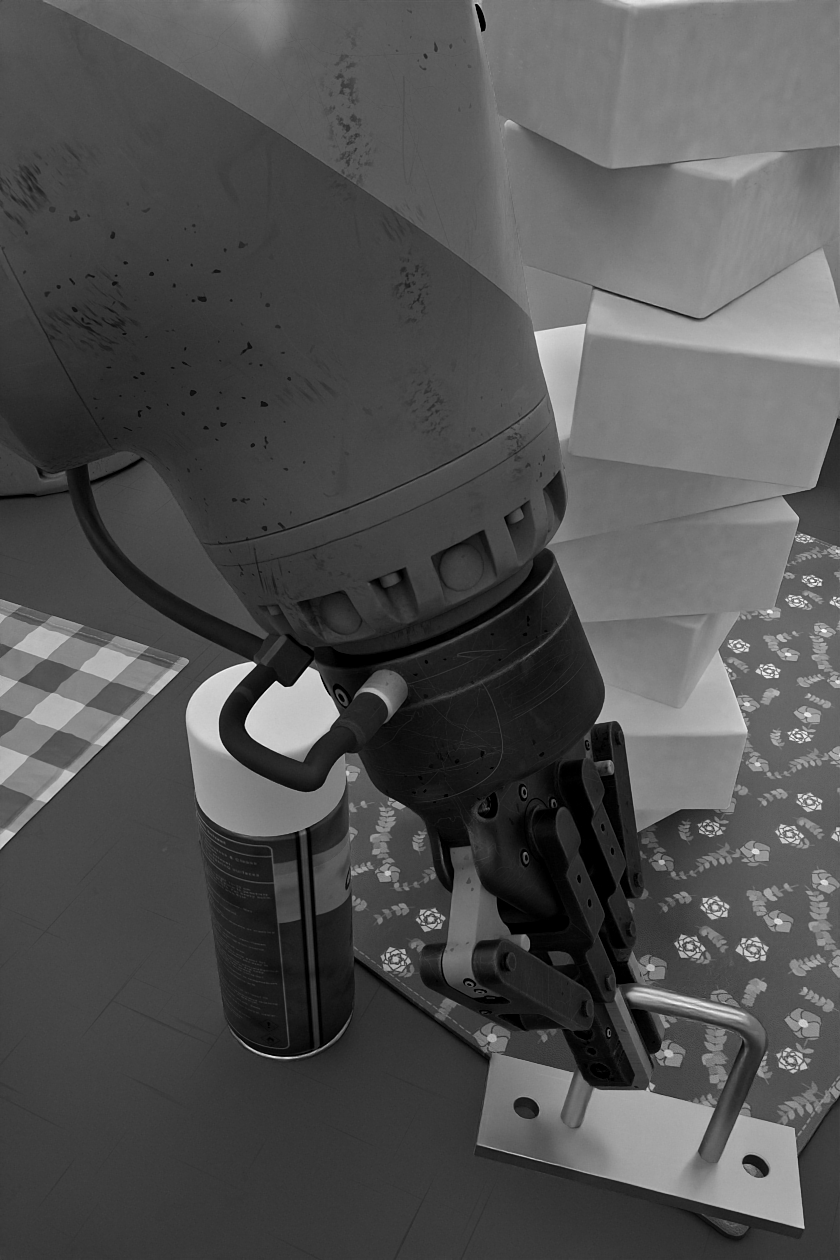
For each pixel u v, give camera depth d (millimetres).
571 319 1130
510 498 304
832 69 437
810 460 455
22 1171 516
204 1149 524
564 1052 560
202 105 247
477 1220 500
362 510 290
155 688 773
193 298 263
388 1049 564
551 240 472
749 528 544
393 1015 579
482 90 282
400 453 287
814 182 486
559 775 374
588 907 362
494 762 328
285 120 252
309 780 286
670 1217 501
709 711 594
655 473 518
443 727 325
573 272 472
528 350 310
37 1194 508
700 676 612
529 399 308
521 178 468
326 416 281
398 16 261
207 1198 507
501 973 322
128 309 265
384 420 283
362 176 262
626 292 462
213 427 286
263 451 287
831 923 621
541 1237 494
